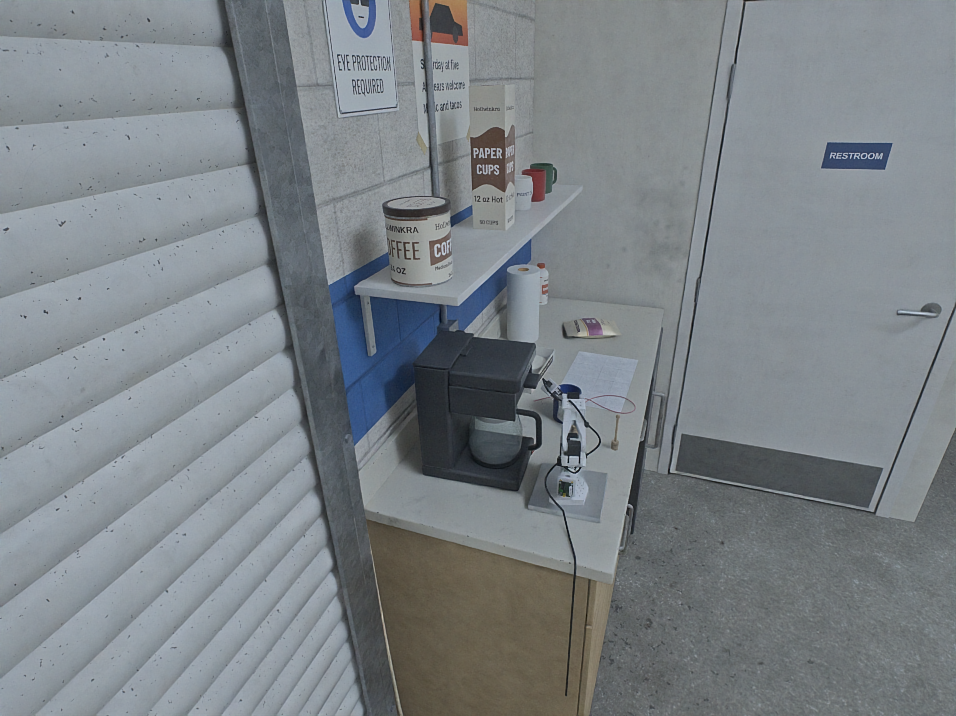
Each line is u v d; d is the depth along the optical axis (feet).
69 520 2.038
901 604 6.862
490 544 4.038
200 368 2.518
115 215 2.046
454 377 4.163
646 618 6.789
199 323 2.470
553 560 3.882
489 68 5.792
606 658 6.339
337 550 3.712
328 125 3.427
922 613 6.741
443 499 4.447
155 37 2.125
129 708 2.402
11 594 1.889
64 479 2.002
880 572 7.304
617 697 5.939
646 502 8.622
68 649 2.105
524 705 4.792
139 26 2.038
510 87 4.569
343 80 3.490
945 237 6.471
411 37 4.219
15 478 1.848
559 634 4.225
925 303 6.833
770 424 8.214
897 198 6.471
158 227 2.217
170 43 2.204
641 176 7.355
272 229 2.729
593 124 7.286
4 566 1.851
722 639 6.509
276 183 2.678
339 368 3.411
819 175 6.645
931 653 6.281
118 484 2.207
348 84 3.544
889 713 5.712
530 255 8.365
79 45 1.876
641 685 6.048
